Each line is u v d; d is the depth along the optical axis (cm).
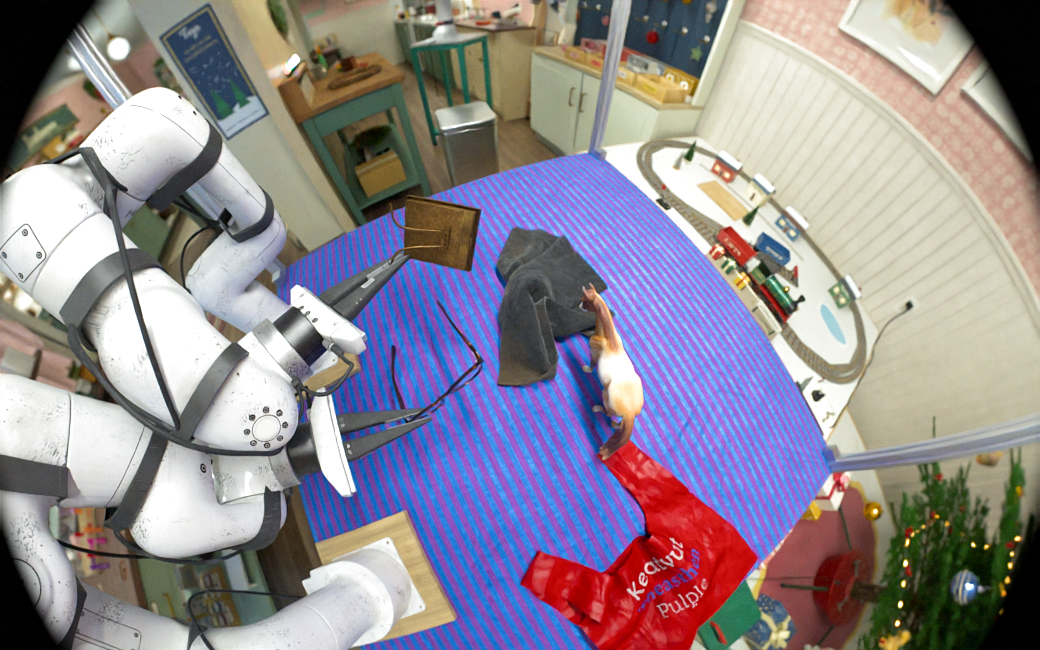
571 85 133.3
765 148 87.6
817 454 38.8
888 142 36.9
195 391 10.7
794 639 50.1
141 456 8.6
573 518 38.0
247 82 62.5
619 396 32.9
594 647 29.3
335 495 38.6
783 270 77.4
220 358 12.3
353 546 34.2
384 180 154.0
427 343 49.2
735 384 45.5
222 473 17.4
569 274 53.1
